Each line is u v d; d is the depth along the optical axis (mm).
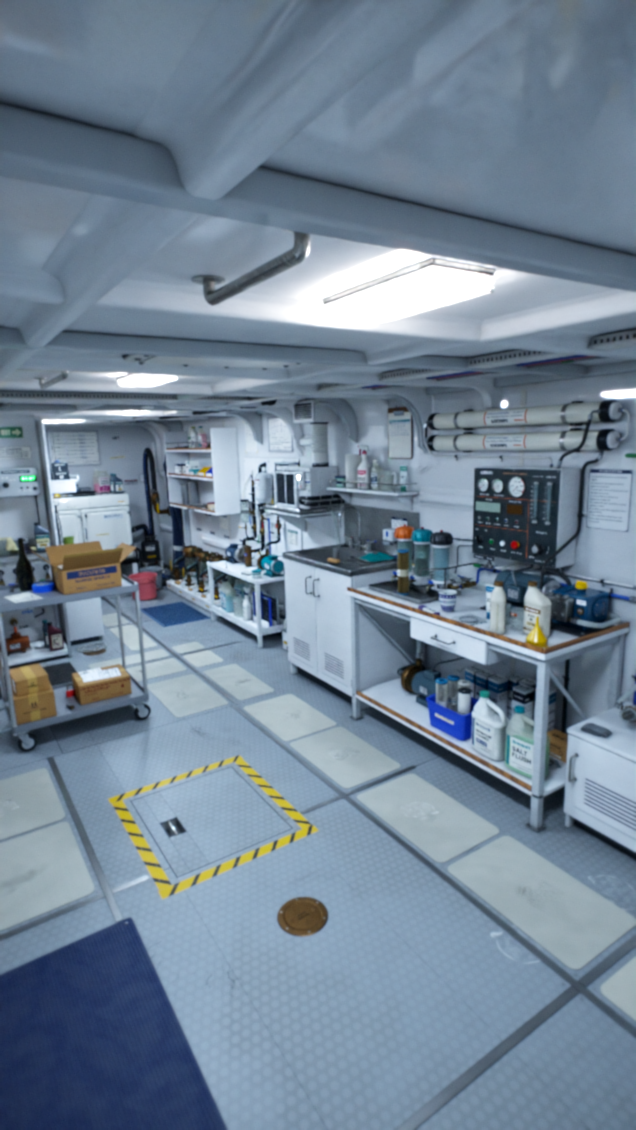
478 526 3186
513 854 2442
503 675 3379
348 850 2495
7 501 4886
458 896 2231
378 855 2461
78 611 5149
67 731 3615
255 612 5256
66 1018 1804
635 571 2660
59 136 539
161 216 670
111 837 2626
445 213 785
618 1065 1630
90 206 736
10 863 2481
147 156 580
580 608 2617
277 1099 1569
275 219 677
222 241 884
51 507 4926
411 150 622
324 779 3016
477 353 2179
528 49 467
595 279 990
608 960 1946
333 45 391
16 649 4852
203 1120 1524
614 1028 1729
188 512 7107
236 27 427
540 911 2150
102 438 7490
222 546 6329
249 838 2589
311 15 392
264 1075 1628
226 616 5461
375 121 564
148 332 1580
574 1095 1560
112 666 3896
